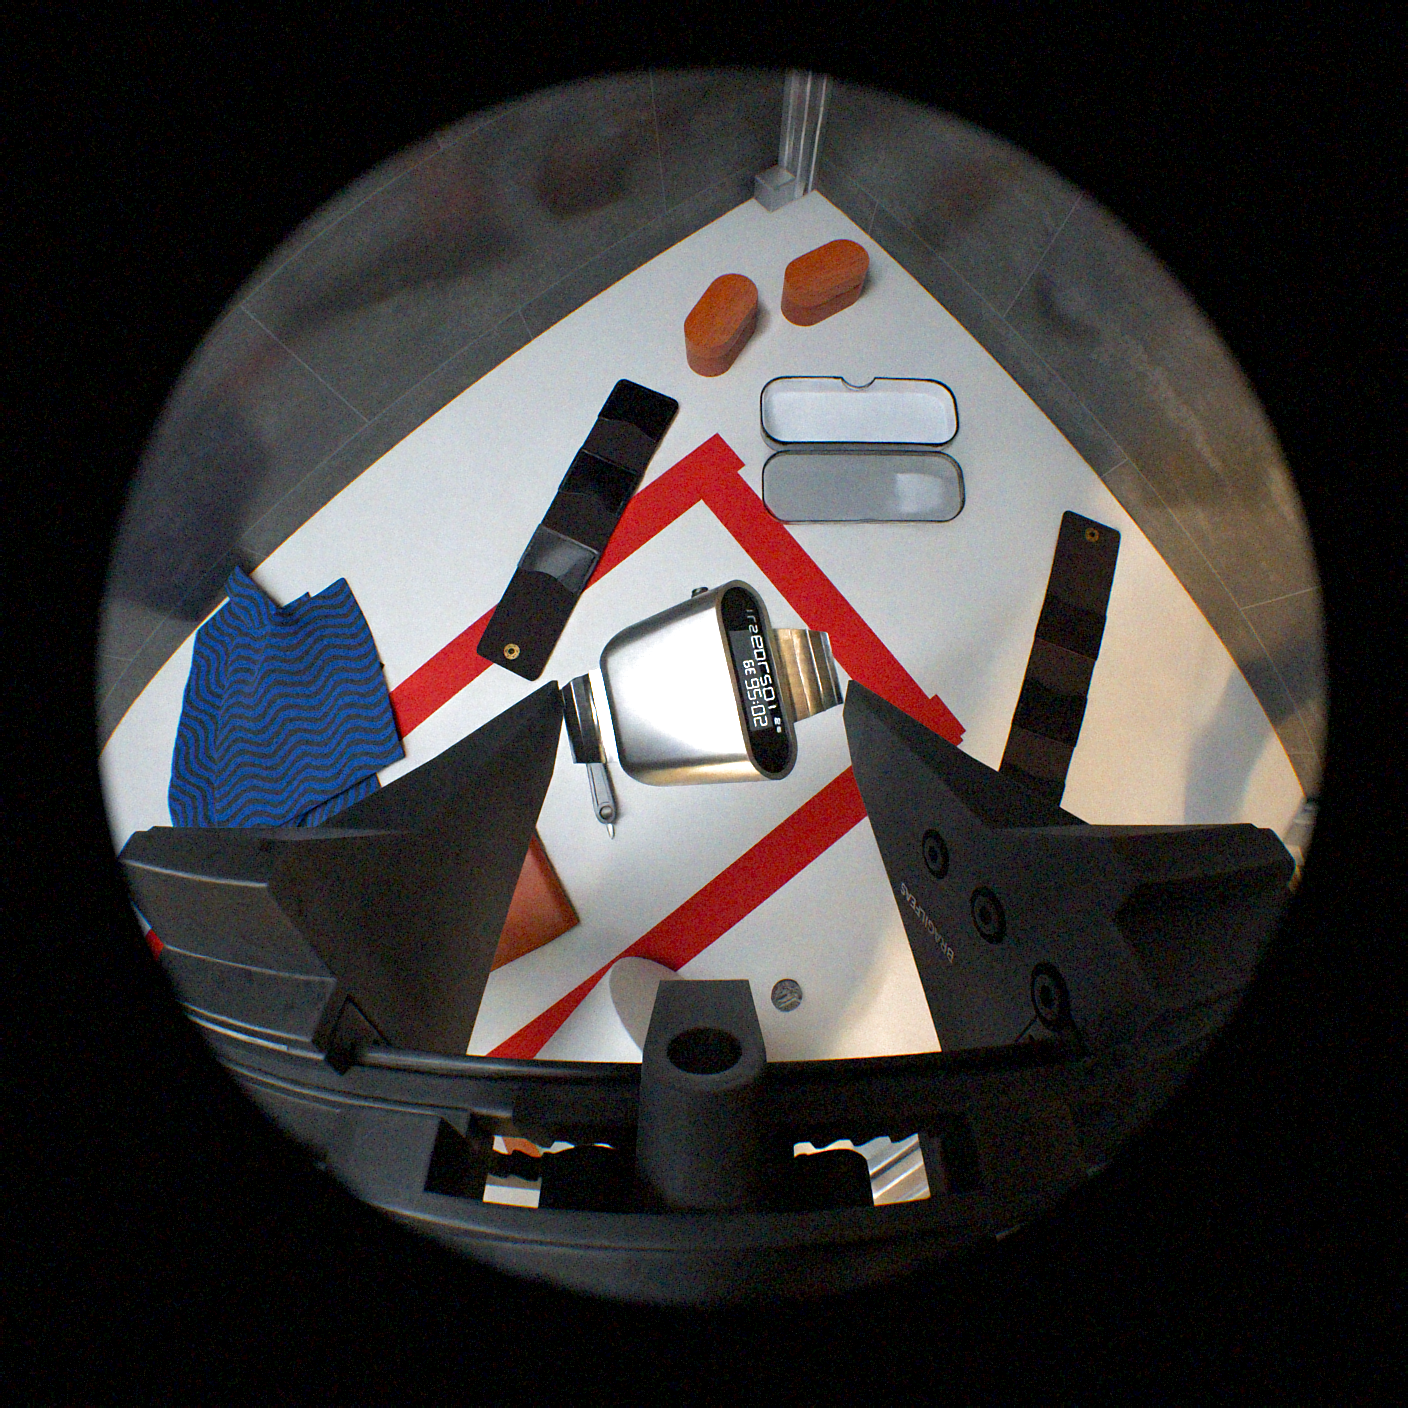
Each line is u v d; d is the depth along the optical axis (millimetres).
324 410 376
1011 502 439
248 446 350
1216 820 412
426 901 75
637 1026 307
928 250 424
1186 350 297
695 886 417
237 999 52
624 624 436
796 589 435
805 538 439
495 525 446
